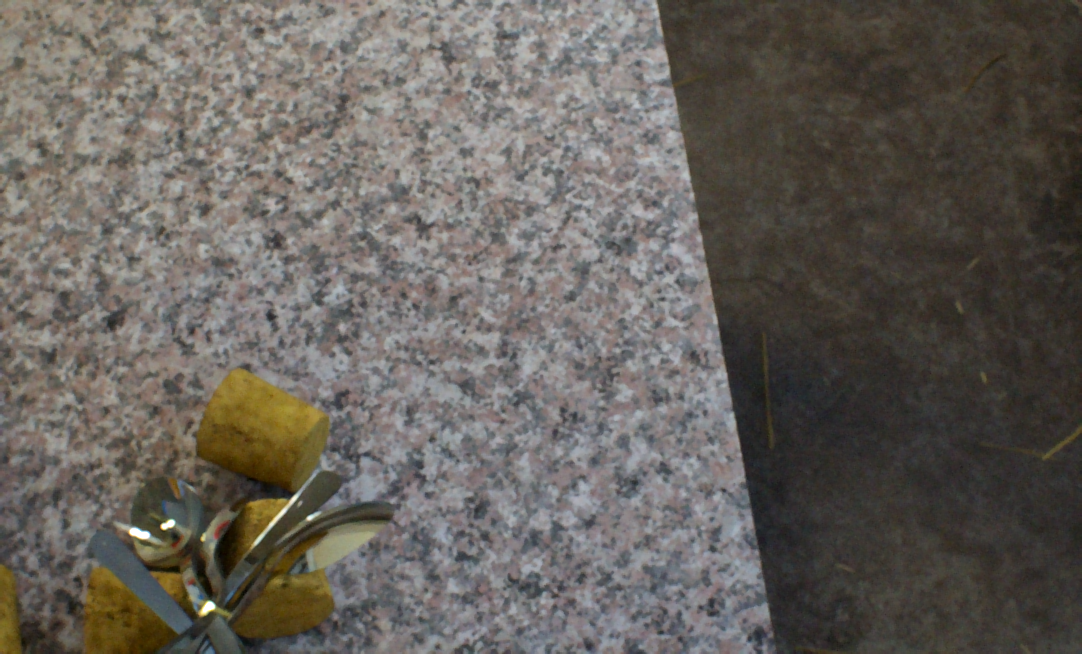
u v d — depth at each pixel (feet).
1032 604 4.238
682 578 1.733
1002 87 5.268
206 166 2.034
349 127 2.073
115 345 1.882
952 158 5.090
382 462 1.804
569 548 1.751
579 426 1.835
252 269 1.947
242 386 1.725
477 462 1.807
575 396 1.857
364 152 2.051
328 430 1.790
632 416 1.844
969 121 5.180
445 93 2.108
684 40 5.344
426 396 1.853
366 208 2.001
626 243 1.979
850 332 4.713
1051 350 4.692
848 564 4.299
